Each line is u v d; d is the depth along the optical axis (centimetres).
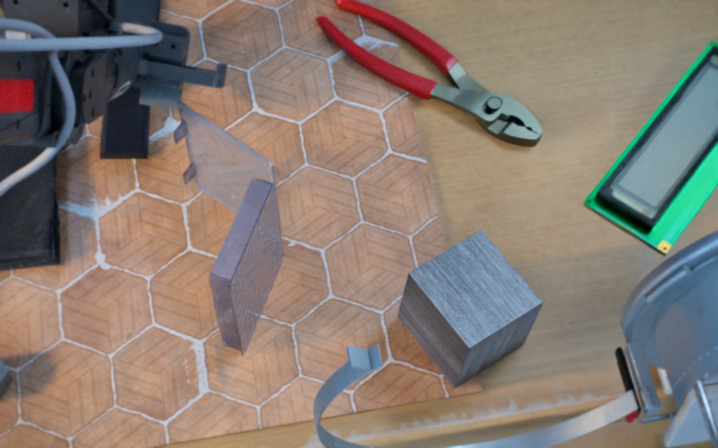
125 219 96.0
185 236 95.3
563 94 101.7
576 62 103.2
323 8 105.5
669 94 100.7
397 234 95.3
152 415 88.6
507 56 103.5
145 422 88.3
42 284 93.4
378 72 101.5
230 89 101.6
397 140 99.3
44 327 91.8
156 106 95.9
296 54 103.3
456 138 99.8
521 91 101.9
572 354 91.0
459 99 100.2
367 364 61.7
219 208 96.4
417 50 103.8
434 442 89.4
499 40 104.3
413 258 94.4
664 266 70.2
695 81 100.6
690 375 70.3
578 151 99.2
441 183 97.8
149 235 95.3
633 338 75.2
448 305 85.0
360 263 94.2
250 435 88.2
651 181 96.9
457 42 104.2
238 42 103.8
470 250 87.2
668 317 72.3
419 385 89.6
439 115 100.8
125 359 90.6
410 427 88.5
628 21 105.2
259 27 104.6
